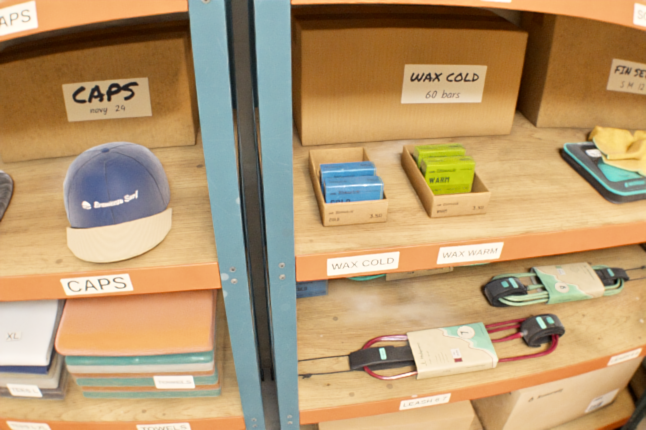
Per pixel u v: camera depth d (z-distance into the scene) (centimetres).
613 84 98.3
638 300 113.3
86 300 90.7
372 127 94.6
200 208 79.3
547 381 100.6
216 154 59.5
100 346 83.6
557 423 126.1
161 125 92.3
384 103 92.1
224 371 100.2
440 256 73.7
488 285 114.0
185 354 87.8
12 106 85.3
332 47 84.4
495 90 93.6
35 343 86.4
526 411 115.3
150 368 88.1
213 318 93.3
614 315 109.9
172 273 69.0
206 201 80.9
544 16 92.8
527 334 102.6
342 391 96.5
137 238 70.3
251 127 113.8
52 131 89.7
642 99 101.2
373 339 104.3
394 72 88.7
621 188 80.0
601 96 99.9
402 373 99.8
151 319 87.7
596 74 96.6
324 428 110.3
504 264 125.8
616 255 127.7
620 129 97.1
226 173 61.2
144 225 72.9
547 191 83.6
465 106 94.8
